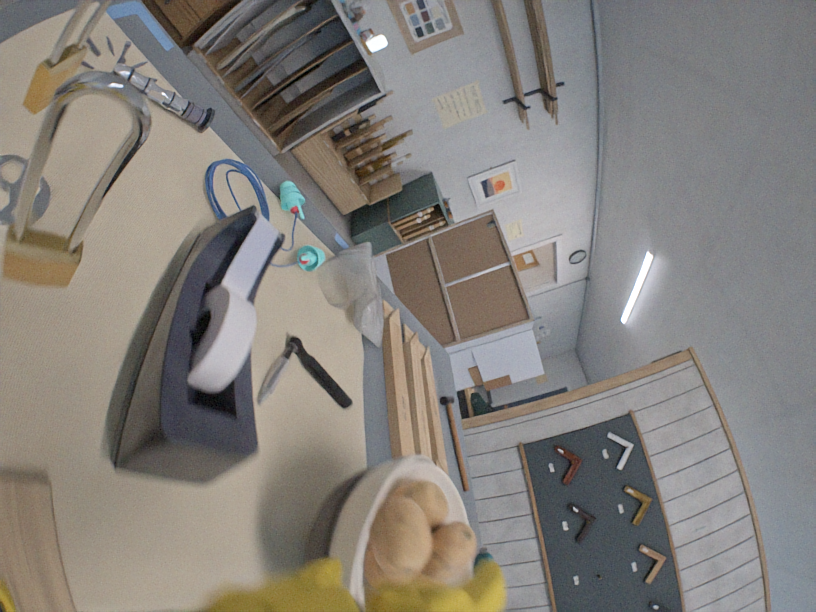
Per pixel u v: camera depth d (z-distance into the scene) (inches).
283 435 8.83
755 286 46.15
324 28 59.13
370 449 13.49
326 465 10.19
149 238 6.11
